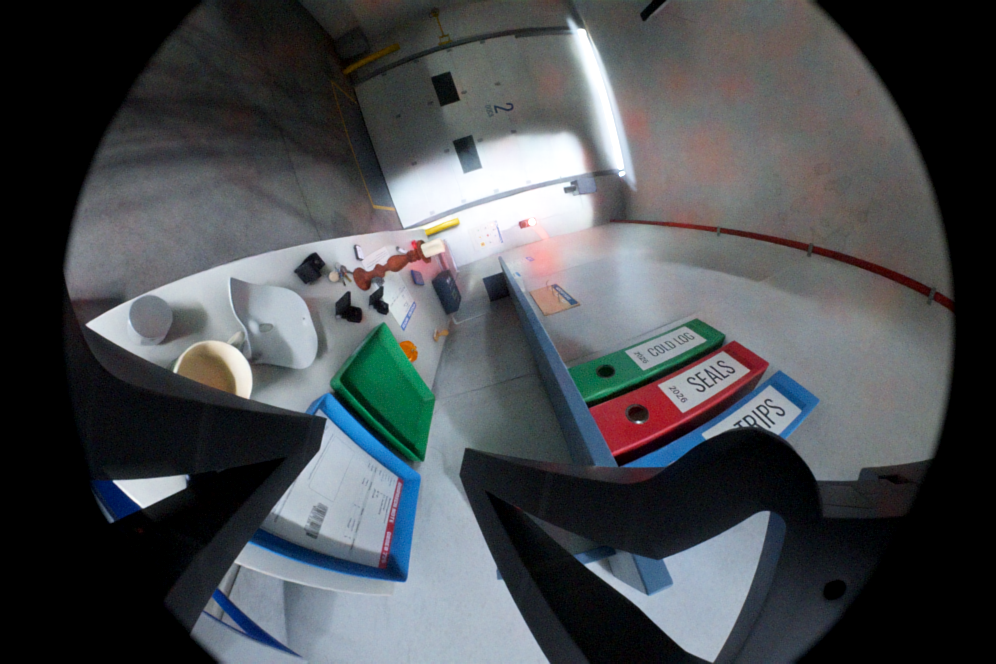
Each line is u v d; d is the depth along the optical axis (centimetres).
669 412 22.2
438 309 118.7
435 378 93.6
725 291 79.3
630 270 135.8
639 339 75.2
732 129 103.9
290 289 29.9
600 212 343.7
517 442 55.0
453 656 12.4
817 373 28.3
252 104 52.2
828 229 60.1
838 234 52.9
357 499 27.7
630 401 26.1
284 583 18.9
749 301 66.4
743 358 22.8
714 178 153.3
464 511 40.5
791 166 70.4
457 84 215.1
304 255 34.5
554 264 199.7
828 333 32.9
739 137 102.1
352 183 186.3
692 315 74.9
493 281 151.8
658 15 74.7
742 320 60.1
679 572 17.3
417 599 22.6
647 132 208.1
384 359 55.4
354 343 45.4
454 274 225.4
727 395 20.3
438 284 121.1
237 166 56.1
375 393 46.8
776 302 57.8
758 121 76.1
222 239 53.9
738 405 18.1
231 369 14.2
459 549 32.4
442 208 308.2
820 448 16.7
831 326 33.4
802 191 70.7
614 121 247.2
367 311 54.2
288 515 15.2
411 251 52.6
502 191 306.3
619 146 286.7
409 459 48.1
